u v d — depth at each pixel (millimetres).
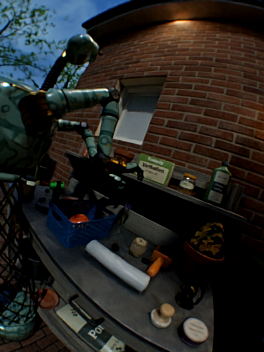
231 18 542
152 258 516
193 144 726
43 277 718
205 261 383
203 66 723
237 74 605
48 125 332
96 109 1156
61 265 330
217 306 506
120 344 410
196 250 415
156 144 836
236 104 613
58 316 512
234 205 538
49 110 251
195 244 443
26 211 509
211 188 535
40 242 390
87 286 295
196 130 722
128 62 1064
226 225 500
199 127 717
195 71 751
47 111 247
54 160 1365
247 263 498
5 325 274
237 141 604
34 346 310
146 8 795
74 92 287
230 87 630
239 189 535
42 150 384
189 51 781
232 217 428
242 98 595
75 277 310
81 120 1242
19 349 225
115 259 384
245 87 582
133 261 486
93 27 1214
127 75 1038
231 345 191
